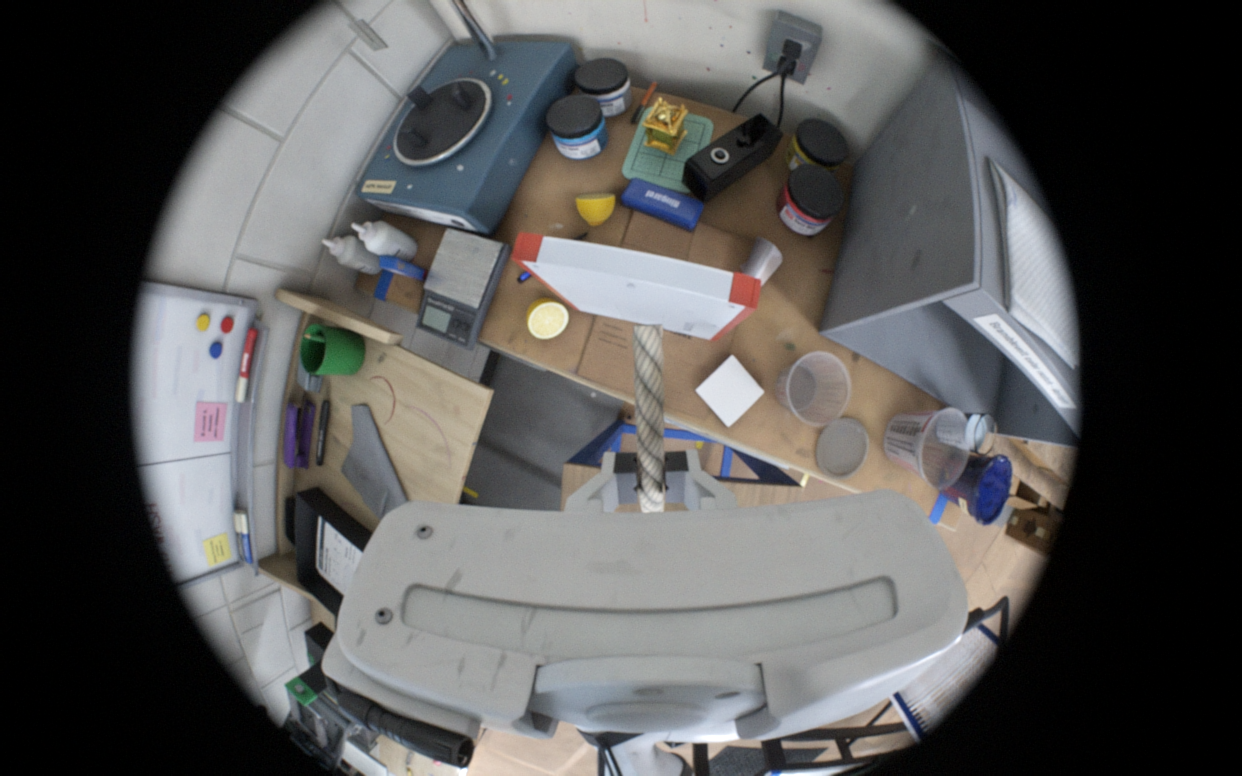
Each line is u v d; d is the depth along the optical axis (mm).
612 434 1076
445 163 502
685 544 103
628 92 535
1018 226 150
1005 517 1132
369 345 575
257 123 266
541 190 599
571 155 573
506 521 116
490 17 456
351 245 547
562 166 594
